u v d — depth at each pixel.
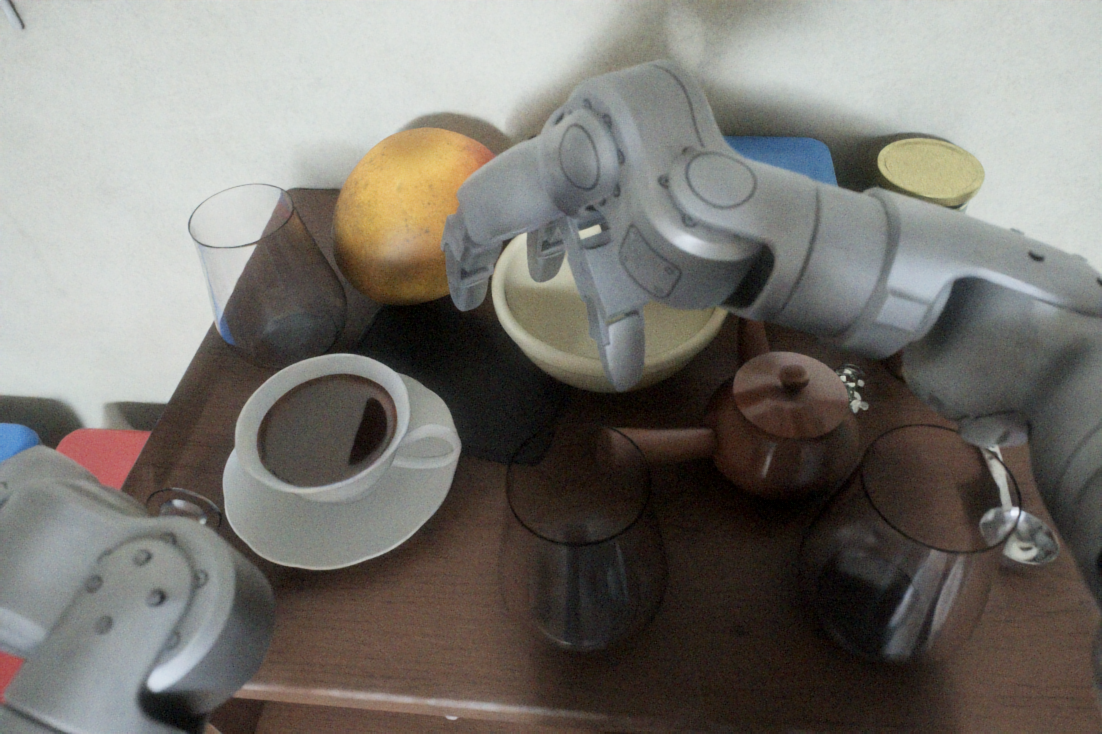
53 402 1.041
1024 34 0.562
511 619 0.437
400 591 0.452
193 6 0.608
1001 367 0.294
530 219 0.374
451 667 0.421
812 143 0.612
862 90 0.606
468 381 0.554
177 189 0.747
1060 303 0.280
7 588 0.240
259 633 0.263
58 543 0.249
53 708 0.217
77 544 0.250
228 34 0.623
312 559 0.450
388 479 0.494
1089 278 0.287
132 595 0.233
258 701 0.667
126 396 1.014
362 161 0.559
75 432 0.934
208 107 0.676
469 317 0.597
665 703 0.404
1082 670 0.405
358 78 0.641
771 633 0.425
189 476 0.512
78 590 0.241
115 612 0.231
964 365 0.302
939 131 0.625
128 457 0.905
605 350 0.393
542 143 0.340
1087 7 0.544
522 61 0.616
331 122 0.675
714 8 0.570
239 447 0.447
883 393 0.532
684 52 0.597
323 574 0.461
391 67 0.631
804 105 0.620
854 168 0.658
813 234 0.288
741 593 0.441
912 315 0.290
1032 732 0.387
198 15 0.614
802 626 0.427
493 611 0.441
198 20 0.617
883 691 0.403
